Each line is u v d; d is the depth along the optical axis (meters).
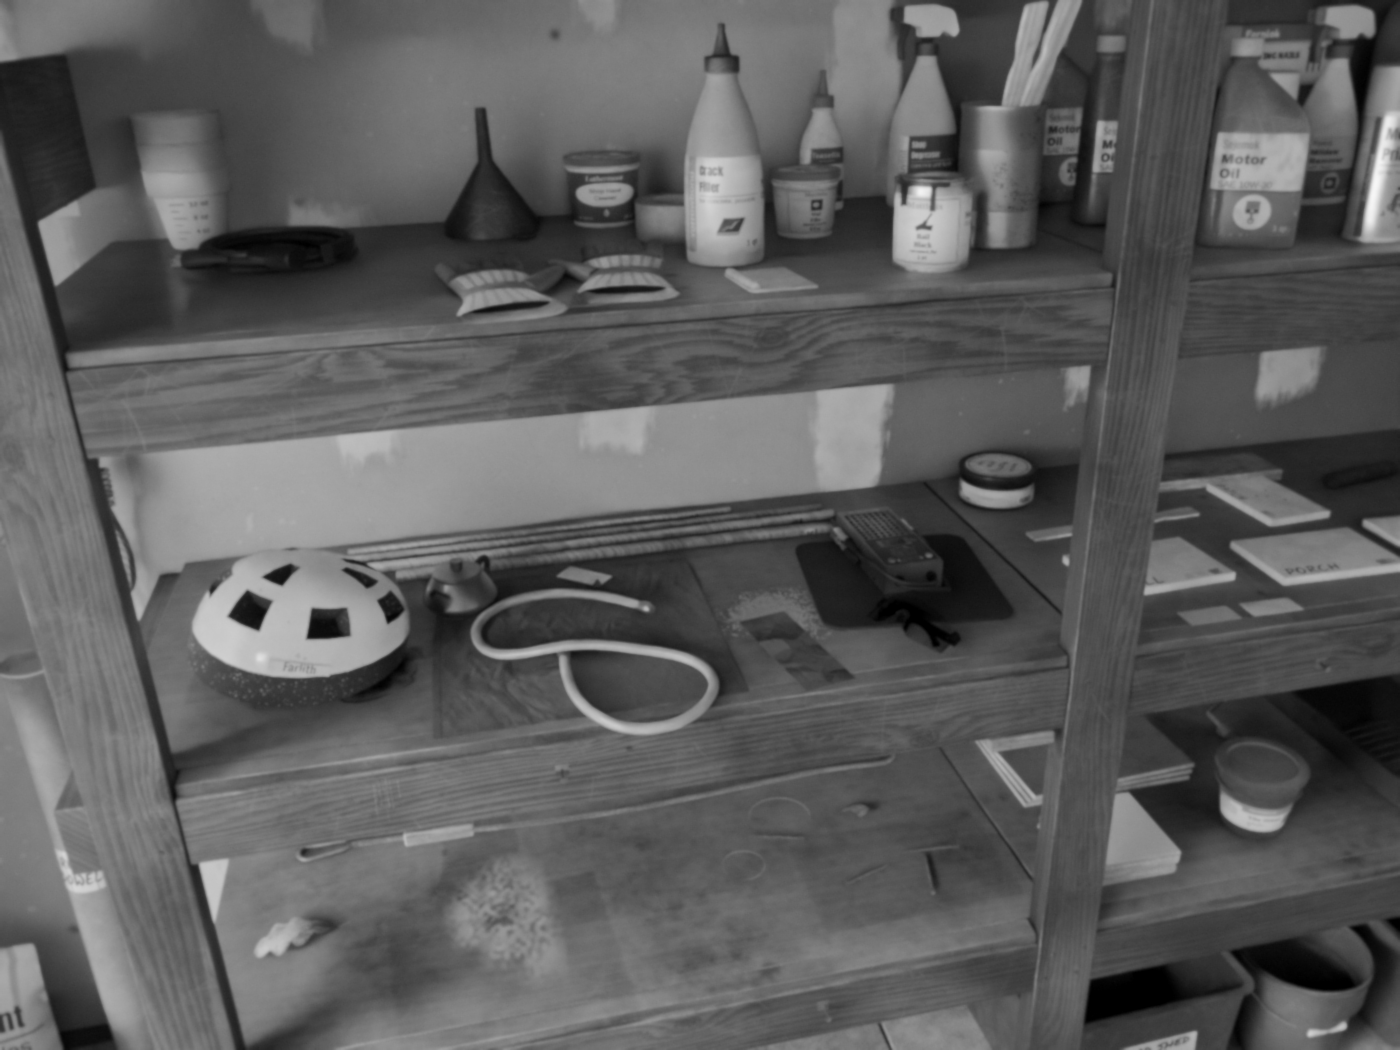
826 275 1.334
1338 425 2.230
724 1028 1.629
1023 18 1.296
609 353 1.214
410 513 1.886
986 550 1.804
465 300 1.222
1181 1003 1.988
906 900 1.771
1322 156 1.653
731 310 1.231
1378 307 1.403
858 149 1.815
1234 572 1.693
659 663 1.518
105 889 1.914
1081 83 1.690
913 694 1.475
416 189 1.696
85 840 1.314
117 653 1.220
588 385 1.222
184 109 1.590
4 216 1.039
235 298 1.293
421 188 1.697
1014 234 1.433
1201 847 1.865
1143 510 1.440
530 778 1.397
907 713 1.485
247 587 1.417
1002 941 1.693
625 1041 1.597
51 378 1.101
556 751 1.390
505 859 1.875
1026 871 1.830
